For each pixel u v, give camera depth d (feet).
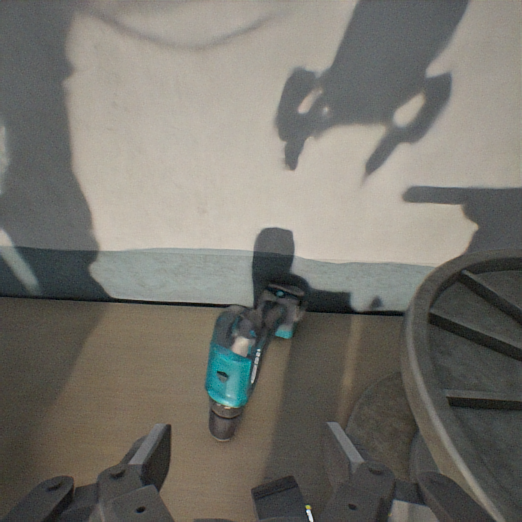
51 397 1.390
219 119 1.124
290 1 0.891
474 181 1.213
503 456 0.548
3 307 1.814
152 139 1.192
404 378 0.673
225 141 1.177
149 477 0.371
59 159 1.277
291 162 1.214
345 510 0.255
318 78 1.015
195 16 0.930
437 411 0.563
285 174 1.250
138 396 1.390
